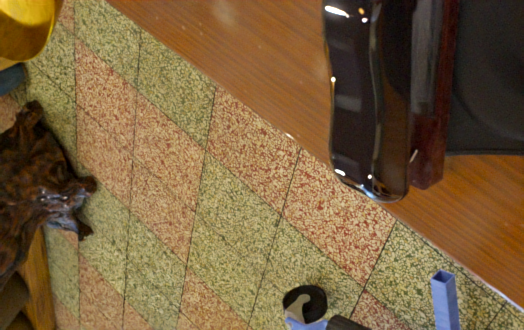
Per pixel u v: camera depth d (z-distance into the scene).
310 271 2.219
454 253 0.418
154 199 2.673
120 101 2.511
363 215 1.935
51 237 3.558
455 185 0.393
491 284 0.409
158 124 2.414
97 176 2.903
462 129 0.334
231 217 2.377
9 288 3.700
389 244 1.919
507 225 0.382
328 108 0.432
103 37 2.393
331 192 1.980
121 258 3.115
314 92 0.434
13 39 0.401
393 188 0.320
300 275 2.265
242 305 2.599
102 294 3.455
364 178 0.311
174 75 2.222
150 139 2.493
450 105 0.333
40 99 2.927
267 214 2.232
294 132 0.463
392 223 1.874
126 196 2.813
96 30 2.402
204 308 2.809
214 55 0.481
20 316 4.023
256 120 2.054
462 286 1.809
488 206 0.385
